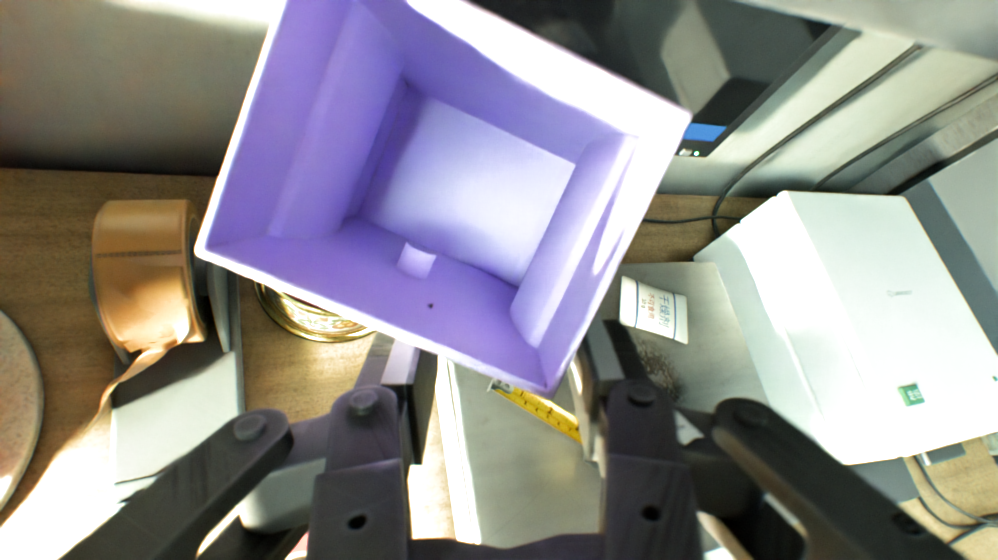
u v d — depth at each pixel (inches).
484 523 13.35
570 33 14.64
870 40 20.67
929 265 21.19
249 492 3.19
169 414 14.60
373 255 6.15
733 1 14.75
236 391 15.45
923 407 17.28
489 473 13.94
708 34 15.72
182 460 3.22
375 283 5.08
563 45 14.99
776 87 18.80
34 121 16.34
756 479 3.25
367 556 2.40
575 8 13.90
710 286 19.94
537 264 6.02
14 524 13.20
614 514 2.60
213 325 16.02
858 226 20.63
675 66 16.72
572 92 4.48
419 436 4.24
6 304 15.19
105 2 13.41
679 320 18.27
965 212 23.23
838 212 20.57
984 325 22.73
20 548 13.05
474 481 13.72
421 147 7.96
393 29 5.05
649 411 3.61
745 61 17.17
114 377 14.58
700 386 17.68
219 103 17.13
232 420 3.55
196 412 14.85
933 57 22.50
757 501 3.59
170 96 16.49
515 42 3.89
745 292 21.81
